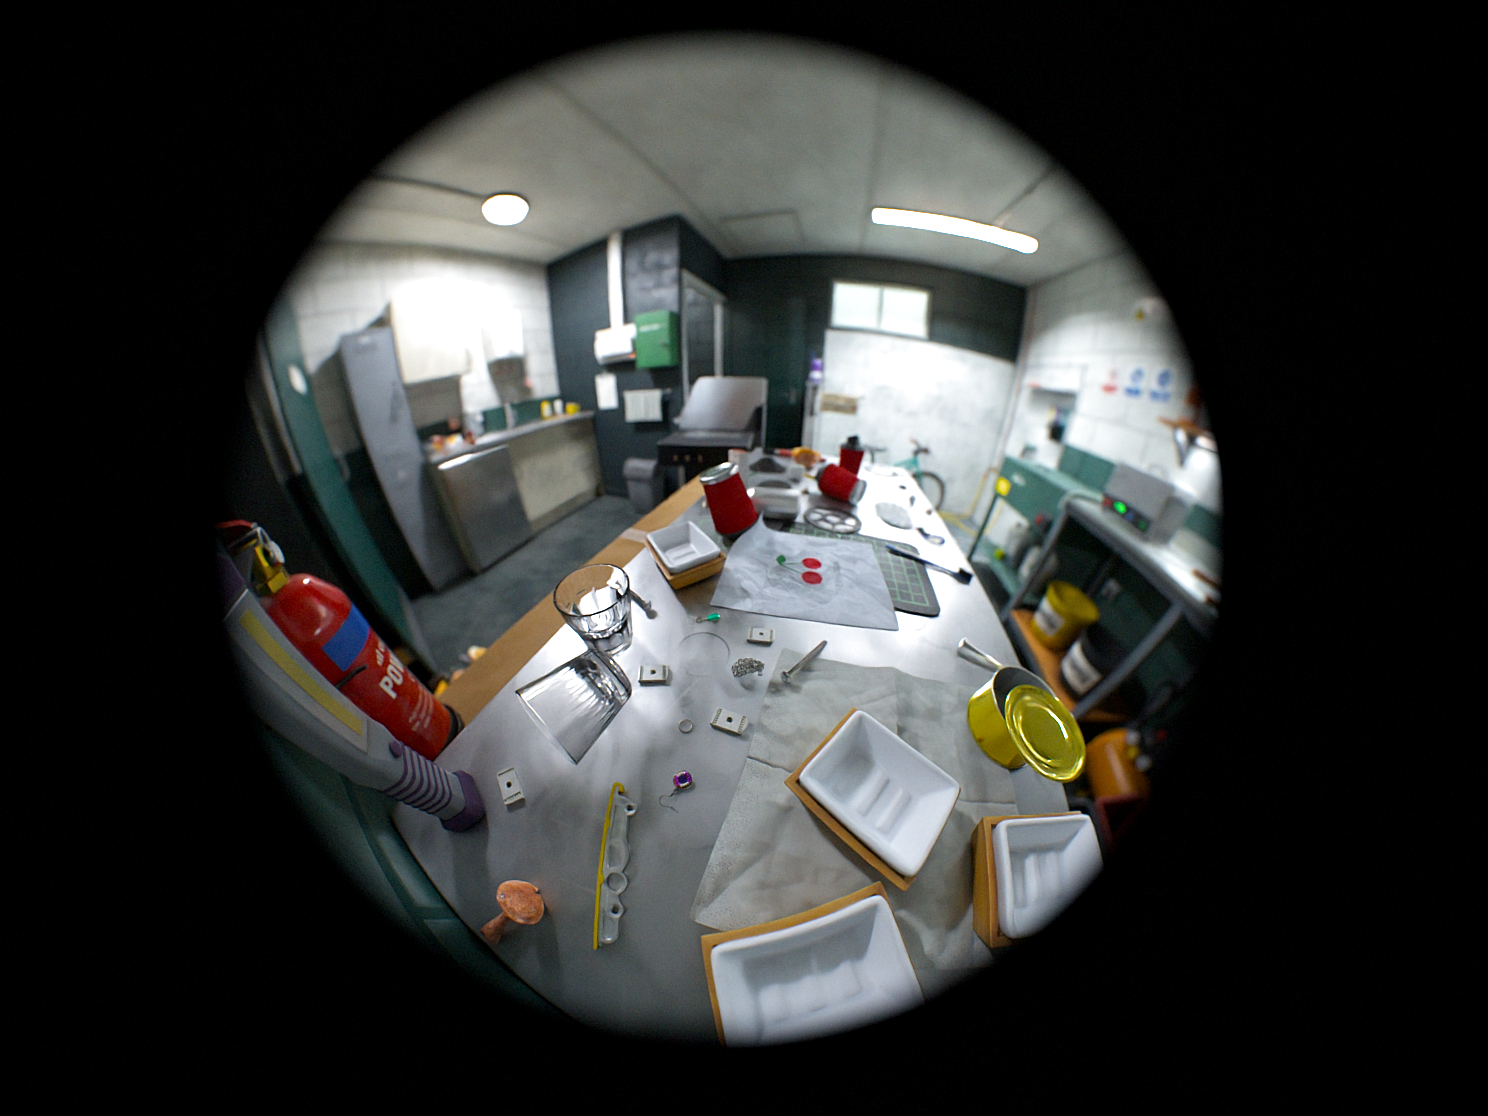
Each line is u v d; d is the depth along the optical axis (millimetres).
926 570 451
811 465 944
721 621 373
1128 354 569
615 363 2192
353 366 754
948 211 889
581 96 354
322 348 631
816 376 2123
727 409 1497
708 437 1403
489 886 98
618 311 1887
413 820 116
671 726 248
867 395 2483
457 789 140
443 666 1069
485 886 97
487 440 1614
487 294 1514
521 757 200
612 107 442
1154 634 325
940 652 304
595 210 1210
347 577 794
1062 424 1197
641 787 195
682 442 1306
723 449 1249
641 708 263
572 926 91
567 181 859
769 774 206
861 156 688
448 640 1216
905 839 125
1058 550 1255
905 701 250
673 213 1382
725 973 62
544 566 1870
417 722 207
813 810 153
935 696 252
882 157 656
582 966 68
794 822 168
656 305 1825
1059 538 896
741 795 191
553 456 2238
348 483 1010
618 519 2492
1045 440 1418
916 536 563
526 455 1976
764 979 63
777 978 63
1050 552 944
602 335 2005
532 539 2193
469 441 1495
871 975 54
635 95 402
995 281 1424
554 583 1714
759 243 1847
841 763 192
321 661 115
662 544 484
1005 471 1424
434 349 1173
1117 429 751
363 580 646
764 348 2525
